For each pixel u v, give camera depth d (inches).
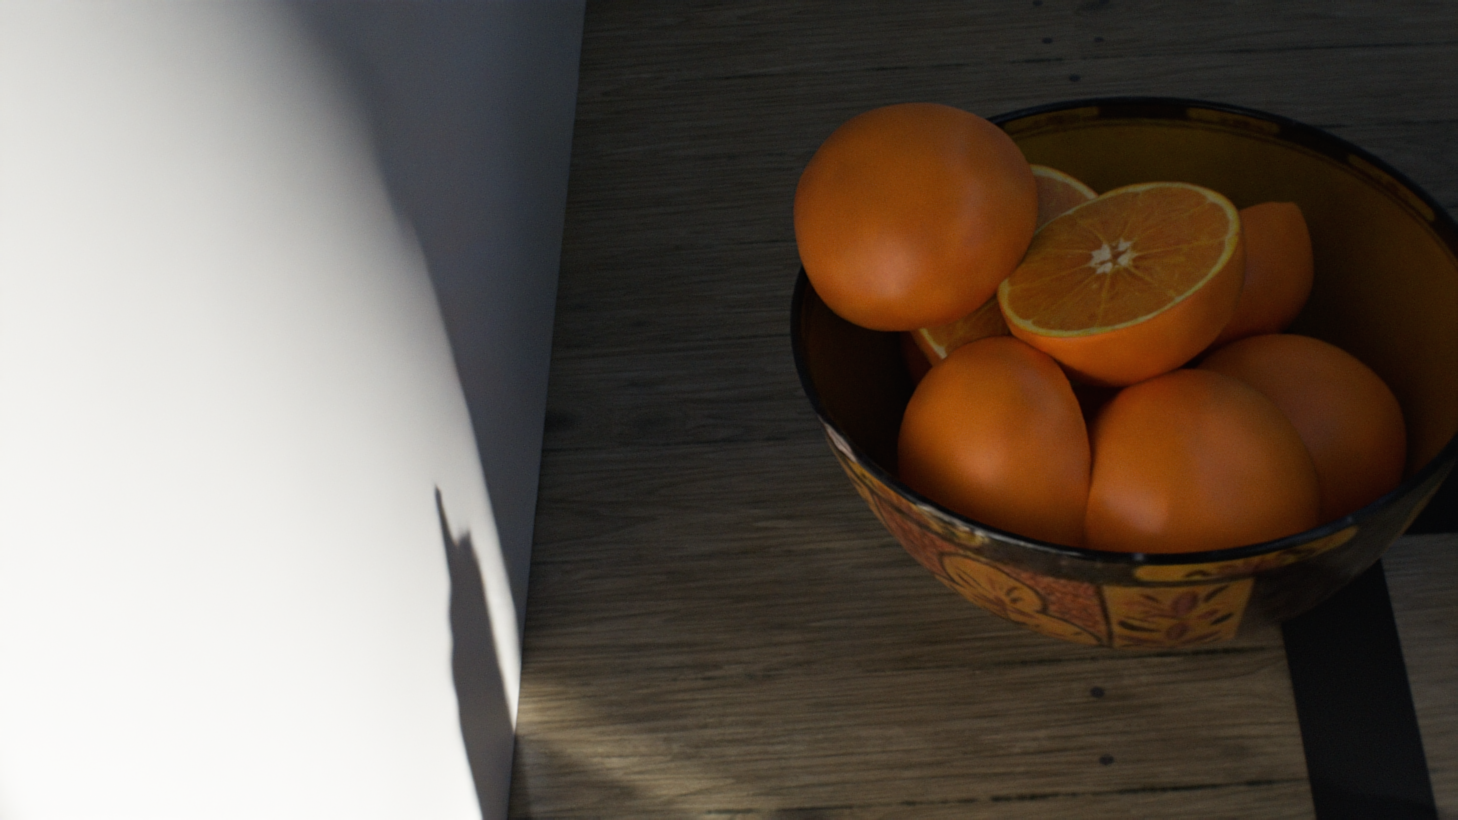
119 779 14.90
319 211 21.30
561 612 31.68
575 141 38.94
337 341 21.76
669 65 40.25
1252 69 39.03
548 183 36.00
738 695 30.45
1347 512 28.81
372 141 23.68
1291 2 40.32
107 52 15.46
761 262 36.44
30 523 13.63
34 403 13.82
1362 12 39.99
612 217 37.48
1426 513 31.71
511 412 31.45
